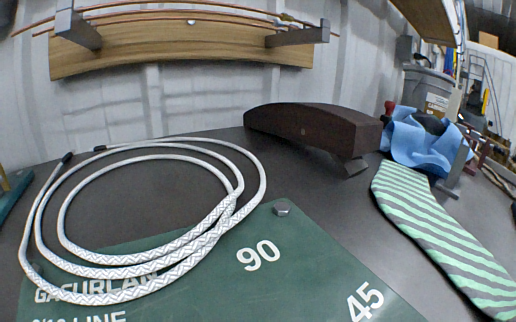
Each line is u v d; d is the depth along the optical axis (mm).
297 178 193
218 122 358
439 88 358
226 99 345
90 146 253
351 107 541
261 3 282
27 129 165
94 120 242
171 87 287
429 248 97
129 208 137
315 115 202
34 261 62
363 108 577
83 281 66
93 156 220
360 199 163
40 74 157
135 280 76
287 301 74
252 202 130
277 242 107
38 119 182
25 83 139
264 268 91
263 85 366
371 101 579
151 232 118
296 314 68
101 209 131
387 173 197
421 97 409
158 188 166
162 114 287
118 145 243
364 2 382
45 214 110
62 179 157
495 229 98
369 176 203
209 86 318
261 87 368
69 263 68
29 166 195
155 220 129
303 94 427
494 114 1721
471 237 94
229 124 371
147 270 77
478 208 136
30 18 98
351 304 70
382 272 93
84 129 237
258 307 72
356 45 439
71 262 73
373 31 449
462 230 104
